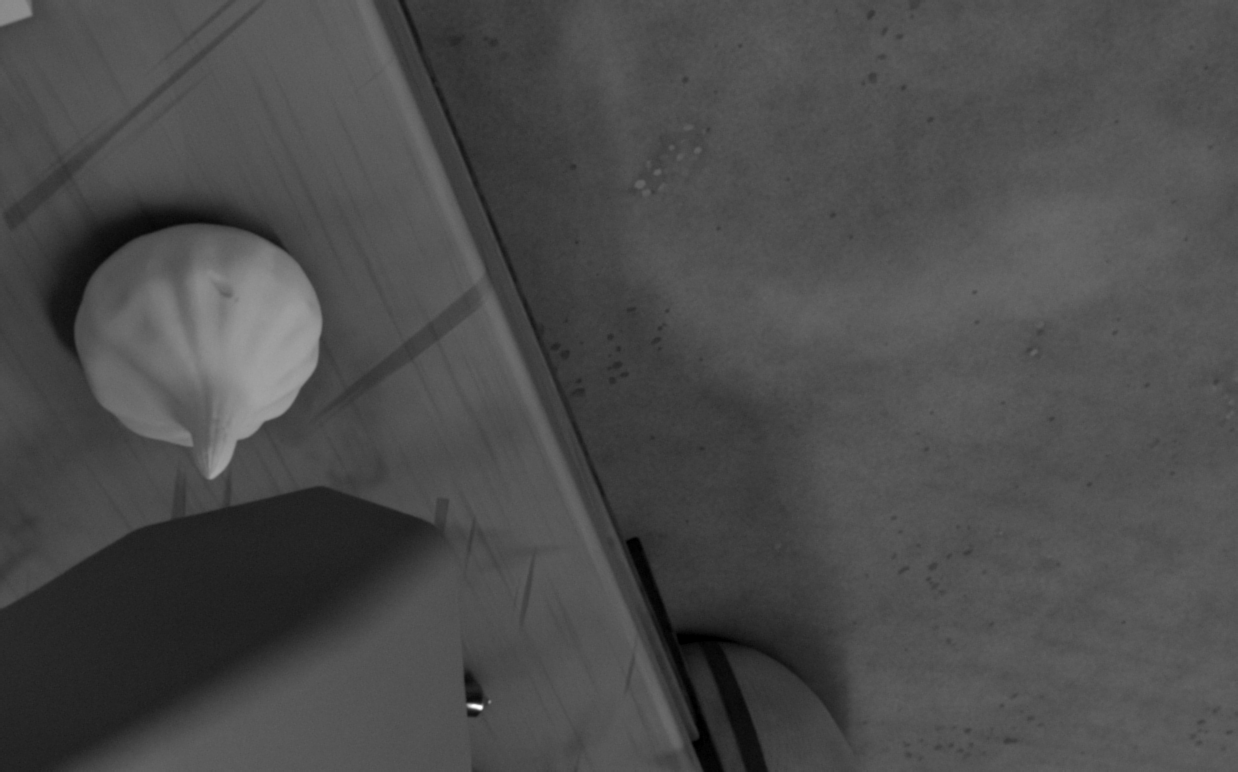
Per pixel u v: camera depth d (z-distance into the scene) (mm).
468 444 374
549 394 494
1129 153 1531
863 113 1447
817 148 1456
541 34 1342
